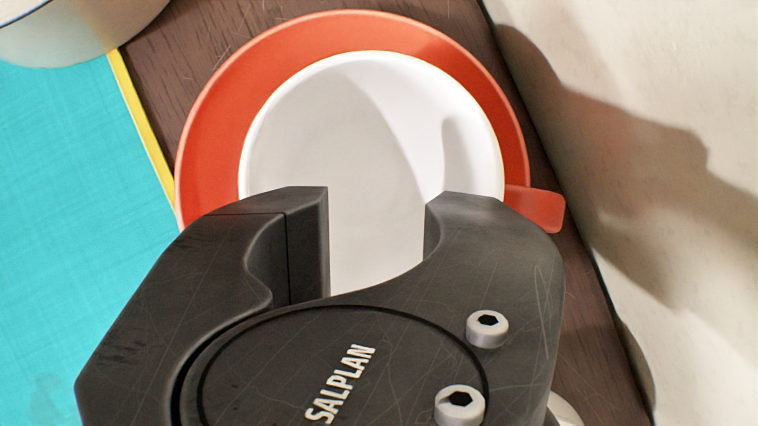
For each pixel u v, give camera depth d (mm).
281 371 80
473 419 69
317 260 152
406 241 268
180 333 87
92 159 276
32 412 273
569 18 240
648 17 190
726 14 154
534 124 325
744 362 217
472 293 99
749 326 205
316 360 82
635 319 304
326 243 169
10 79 269
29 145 272
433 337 88
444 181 260
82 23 228
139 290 98
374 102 257
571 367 313
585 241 327
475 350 85
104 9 230
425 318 92
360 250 272
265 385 77
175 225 282
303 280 147
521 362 82
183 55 285
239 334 87
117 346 83
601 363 315
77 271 276
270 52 271
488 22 320
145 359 81
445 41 274
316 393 76
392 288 100
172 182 281
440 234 125
